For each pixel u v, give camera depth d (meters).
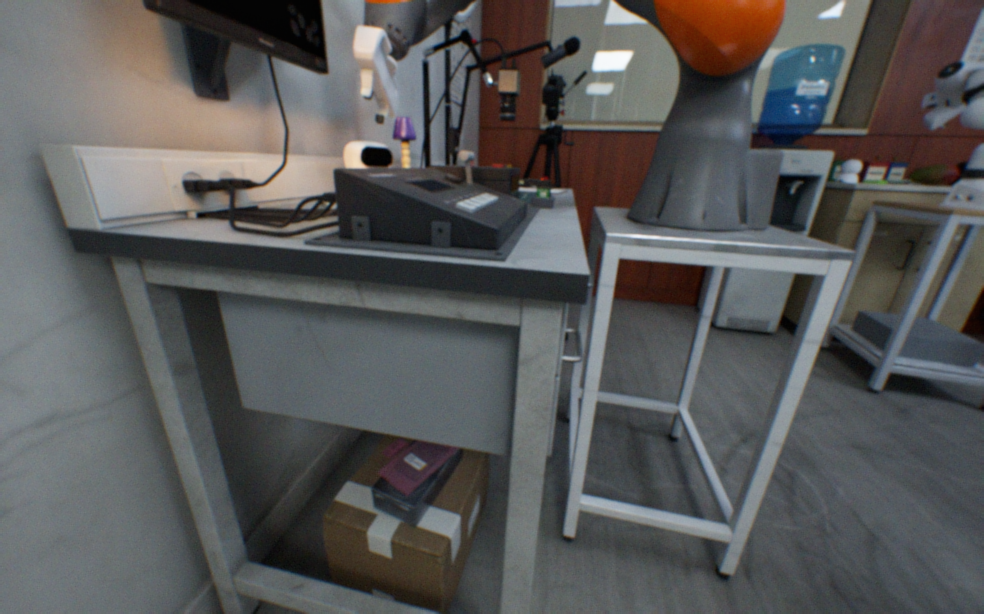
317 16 0.659
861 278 1.816
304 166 0.737
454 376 0.480
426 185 0.443
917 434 1.288
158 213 0.482
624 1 0.729
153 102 0.523
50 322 0.438
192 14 0.448
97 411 0.494
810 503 1.002
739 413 1.366
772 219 1.945
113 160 0.426
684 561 0.841
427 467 0.750
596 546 0.868
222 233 0.429
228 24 0.495
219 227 0.463
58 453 0.458
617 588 0.782
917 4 1.775
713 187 0.687
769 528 0.927
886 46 1.889
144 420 0.553
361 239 0.395
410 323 0.468
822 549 0.880
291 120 0.783
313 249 0.370
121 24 0.477
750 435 1.254
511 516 0.458
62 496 0.466
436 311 0.391
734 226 0.696
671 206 0.716
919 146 1.944
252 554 0.779
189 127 0.575
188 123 0.573
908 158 1.969
